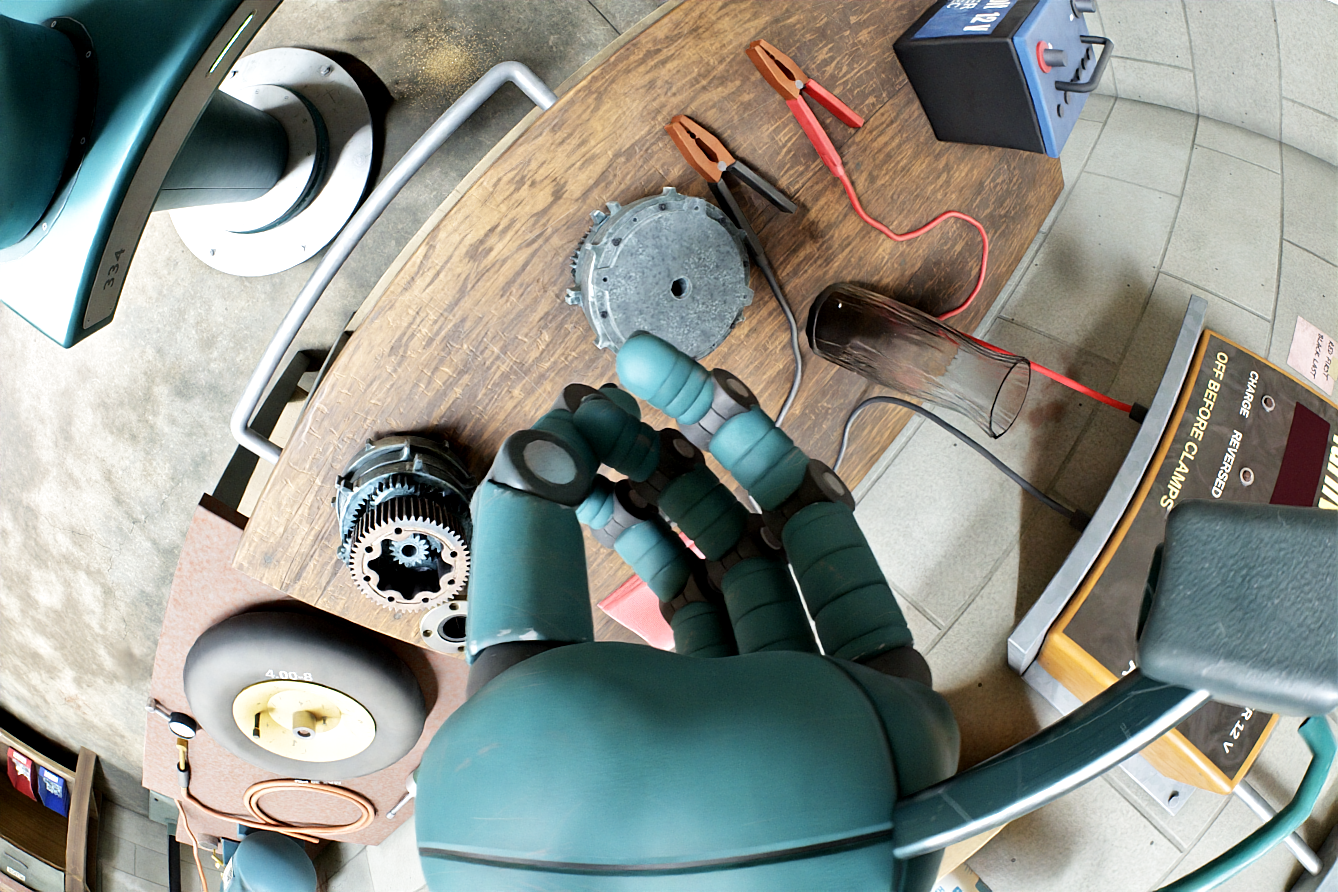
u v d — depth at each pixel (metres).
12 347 0.398
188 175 0.301
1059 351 0.513
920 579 0.512
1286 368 0.254
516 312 0.327
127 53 0.098
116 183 0.139
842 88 0.351
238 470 0.490
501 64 0.276
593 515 0.140
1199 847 0.141
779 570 0.119
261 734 0.460
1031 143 0.323
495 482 0.105
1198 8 0.233
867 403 0.513
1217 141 0.376
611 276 0.257
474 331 0.319
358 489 0.277
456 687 0.677
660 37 0.273
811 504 0.111
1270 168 0.282
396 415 0.317
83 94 0.089
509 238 0.301
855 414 0.532
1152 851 0.179
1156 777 0.218
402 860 0.744
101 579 0.730
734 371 0.440
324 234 0.773
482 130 0.867
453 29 0.722
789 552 0.111
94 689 0.757
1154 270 0.441
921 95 0.379
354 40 0.637
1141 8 0.347
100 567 0.722
